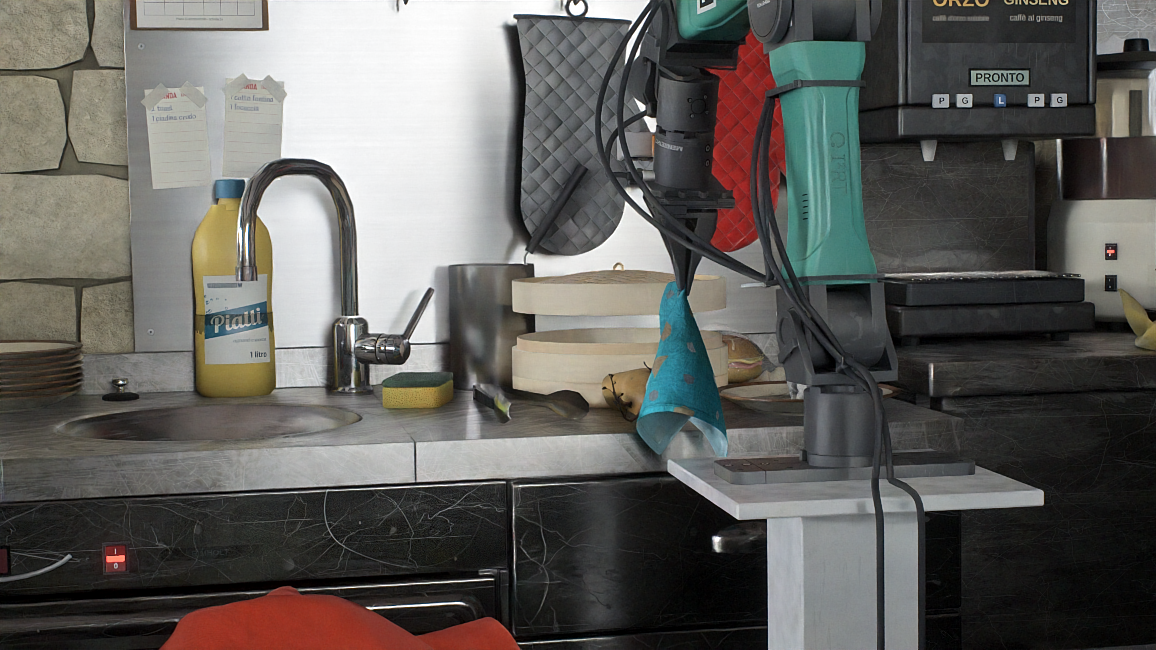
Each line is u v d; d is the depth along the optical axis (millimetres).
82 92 2210
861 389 1443
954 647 1877
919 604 1328
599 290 1996
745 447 1820
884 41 2257
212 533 1722
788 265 1445
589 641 1800
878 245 2401
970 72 2231
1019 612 2119
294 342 2269
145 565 1712
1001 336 2398
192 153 2229
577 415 1900
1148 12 2799
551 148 2251
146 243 2226
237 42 2231
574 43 2247
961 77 2230
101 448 1741
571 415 1914
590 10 2314
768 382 2054
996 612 2113
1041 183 2783
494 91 2297
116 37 2213
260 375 2186
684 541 1812
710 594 1821
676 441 1805
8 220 2200
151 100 2214
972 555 2102
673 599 1814
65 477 1692
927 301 2245
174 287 2236
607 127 2260
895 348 2241
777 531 1480
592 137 2258
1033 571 2119
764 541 1806
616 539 1798
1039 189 2783
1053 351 2165
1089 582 2134
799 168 1469
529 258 2320
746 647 1832
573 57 2248
